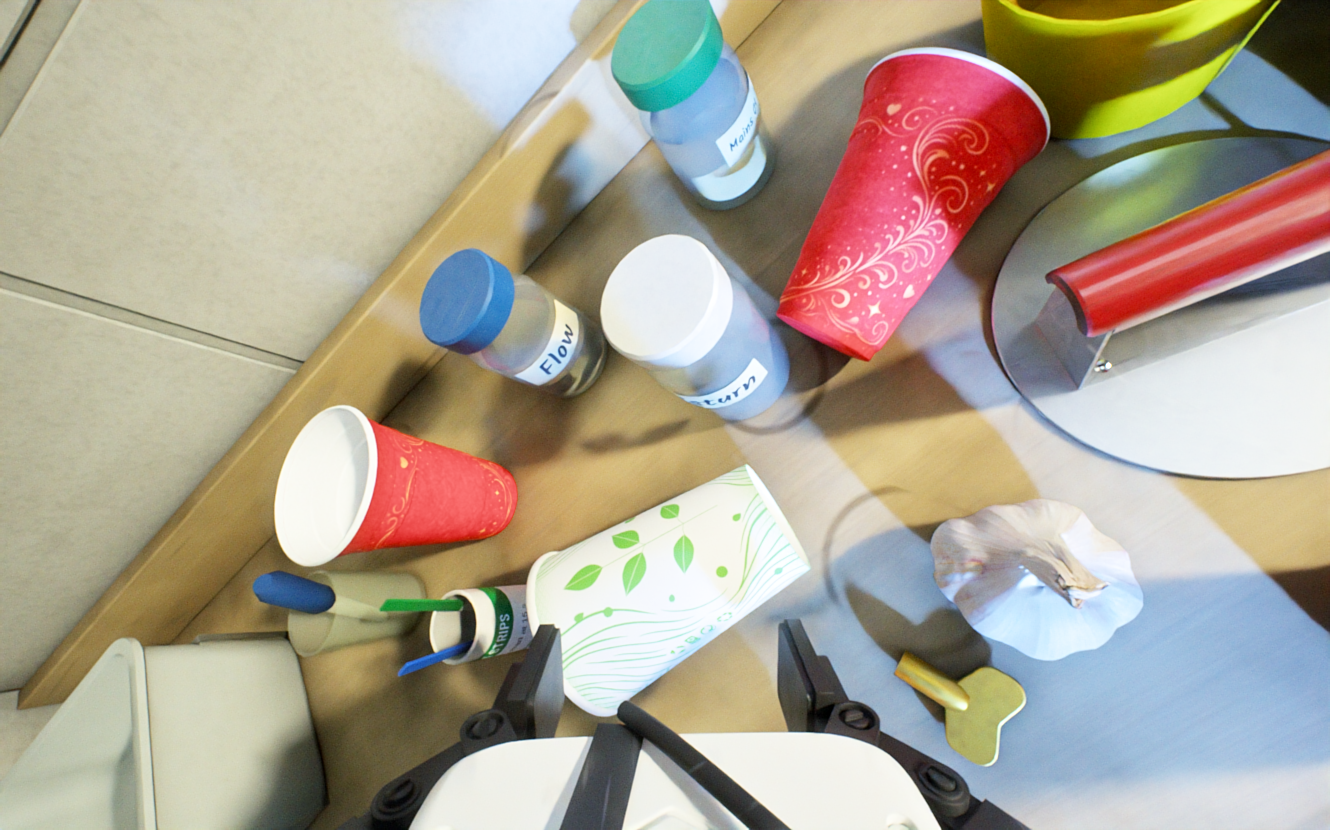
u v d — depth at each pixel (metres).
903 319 0.250
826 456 0.251
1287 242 0.141
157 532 0.409
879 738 0.133
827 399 0.258
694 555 0.206
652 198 0.343
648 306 0.200
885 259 0.206
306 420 0.382
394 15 0.256
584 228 0.366
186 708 0.323
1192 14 0.166
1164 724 0.177
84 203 0.249
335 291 0.345
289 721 0.361
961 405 0.229
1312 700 0.164
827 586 0.237
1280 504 0.177
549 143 0.321
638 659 0.210
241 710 0.344
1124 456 0.197
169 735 0.308
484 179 0.317
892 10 0.292
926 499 0.227
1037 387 0.215
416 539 0.278
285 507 0.269
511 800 0.097
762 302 0.287
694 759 0.095
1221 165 0.204
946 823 0.115
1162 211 0.210
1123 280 0.152
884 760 0.105
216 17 0.226
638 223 0.344
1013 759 0.193
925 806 0.098
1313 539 0.172
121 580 0.418
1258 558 0.176
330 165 0.289
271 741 0.345
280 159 0.276
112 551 0.408
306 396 0.367
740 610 0.213
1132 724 0.181
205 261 0.293
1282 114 0.201
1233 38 0.182
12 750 0.442
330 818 0.347
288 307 0.336
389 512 0.250
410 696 0.339
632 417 0.309
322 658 0.388
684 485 0.283
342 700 0.368
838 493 0.245
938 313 0.243
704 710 0.250
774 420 0.268
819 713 0.142
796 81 0.311
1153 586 0.187
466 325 0.248
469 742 0.129
